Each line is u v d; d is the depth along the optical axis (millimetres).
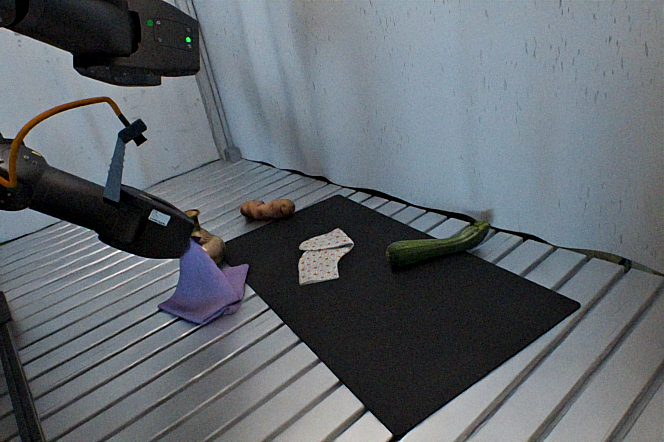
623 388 486
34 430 561
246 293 779
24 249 1135
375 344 609
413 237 834
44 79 1173
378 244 835
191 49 550
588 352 536
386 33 827
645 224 629
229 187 1252
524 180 742
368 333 631
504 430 469
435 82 794
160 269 911
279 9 1033
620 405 469
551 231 732
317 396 554
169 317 758
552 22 608
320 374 584
